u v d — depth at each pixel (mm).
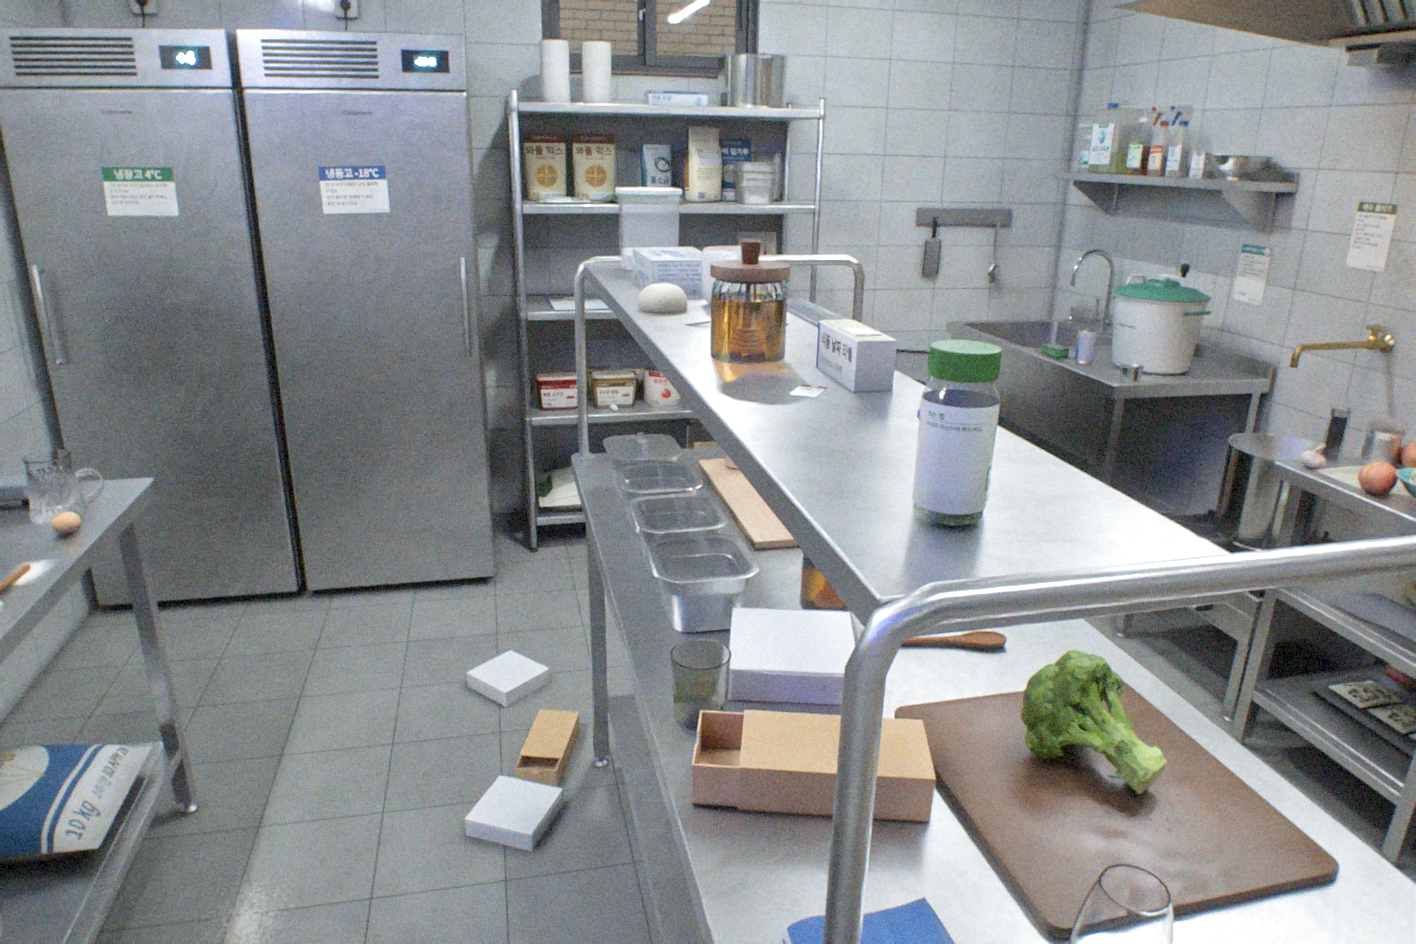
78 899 1779
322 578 3426
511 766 2541
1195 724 1241
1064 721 1072
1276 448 2999
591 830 2305
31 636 2872
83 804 1931
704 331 1337
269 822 2300
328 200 3019
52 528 1771
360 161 3003
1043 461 792
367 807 2365
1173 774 1116
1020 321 4317
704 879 965
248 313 3075
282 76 2875
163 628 3218
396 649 3123
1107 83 4060
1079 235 4337
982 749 1162
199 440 3170
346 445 3289
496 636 3221
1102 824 1030
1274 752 2637
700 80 3883
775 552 1765
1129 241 3994
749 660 1290
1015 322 4309
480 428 3378
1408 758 2280
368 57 2913
